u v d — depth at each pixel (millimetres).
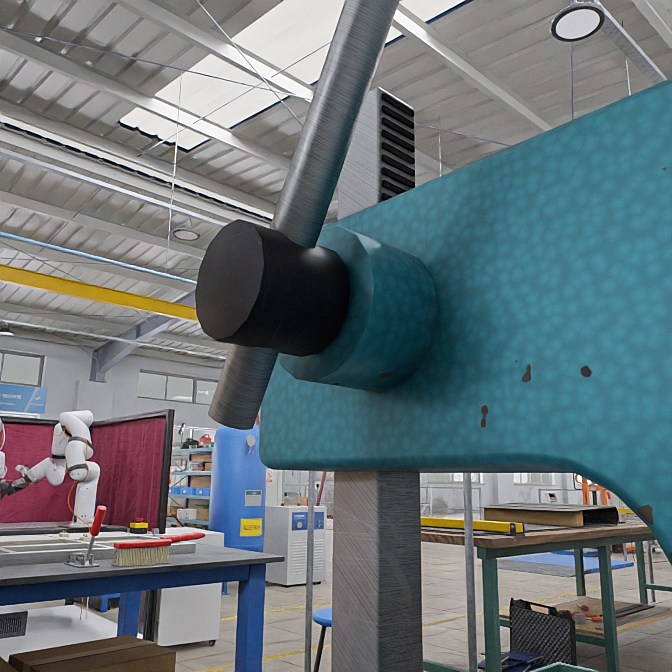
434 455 227
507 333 213
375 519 276
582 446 187
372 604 269
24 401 14628
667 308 176
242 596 1897
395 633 271
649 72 4389
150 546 1703
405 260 237
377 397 253
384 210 268
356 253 224
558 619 3253
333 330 219
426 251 246
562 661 3186
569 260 200
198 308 221
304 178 209
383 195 311
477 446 214
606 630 3408
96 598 5081
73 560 1658
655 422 173
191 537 1804
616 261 189
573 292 198
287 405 295
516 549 2894
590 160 201
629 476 176
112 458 4003
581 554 4791
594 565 8053
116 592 1617
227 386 220
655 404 174
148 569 1637
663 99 186
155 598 3223
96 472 3168
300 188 210
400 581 278
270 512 6614
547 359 200
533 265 210
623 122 195
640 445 175
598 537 3350
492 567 2749
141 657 1902
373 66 208
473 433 216
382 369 231
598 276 192
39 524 3834
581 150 204
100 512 1602
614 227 191
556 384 197
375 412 252
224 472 6129
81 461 3081
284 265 201
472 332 224
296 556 6363
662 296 177
